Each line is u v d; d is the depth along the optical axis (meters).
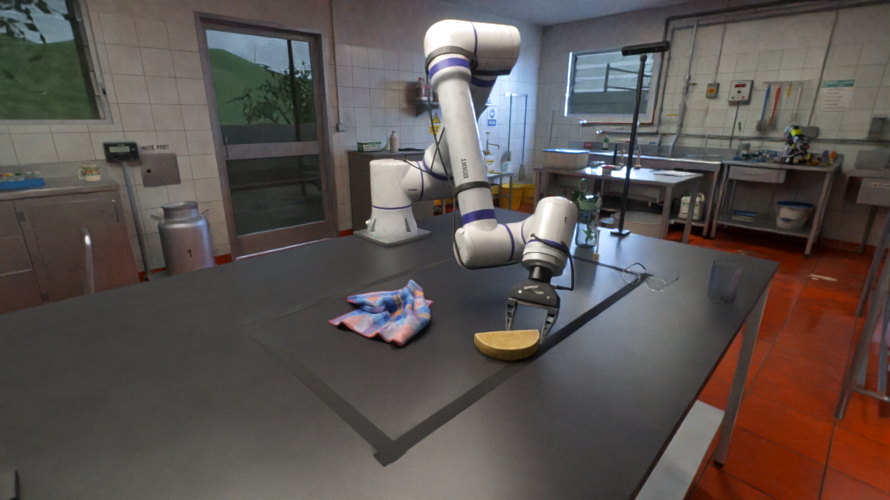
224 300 1.094
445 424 0.660
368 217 4.362
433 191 1.626
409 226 1.618
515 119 6.238
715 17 4.620
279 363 0.819
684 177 3.305
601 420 0.670
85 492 0.539
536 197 3.963
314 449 0.609
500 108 5.950
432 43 1.092
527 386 0.753
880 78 3.873
